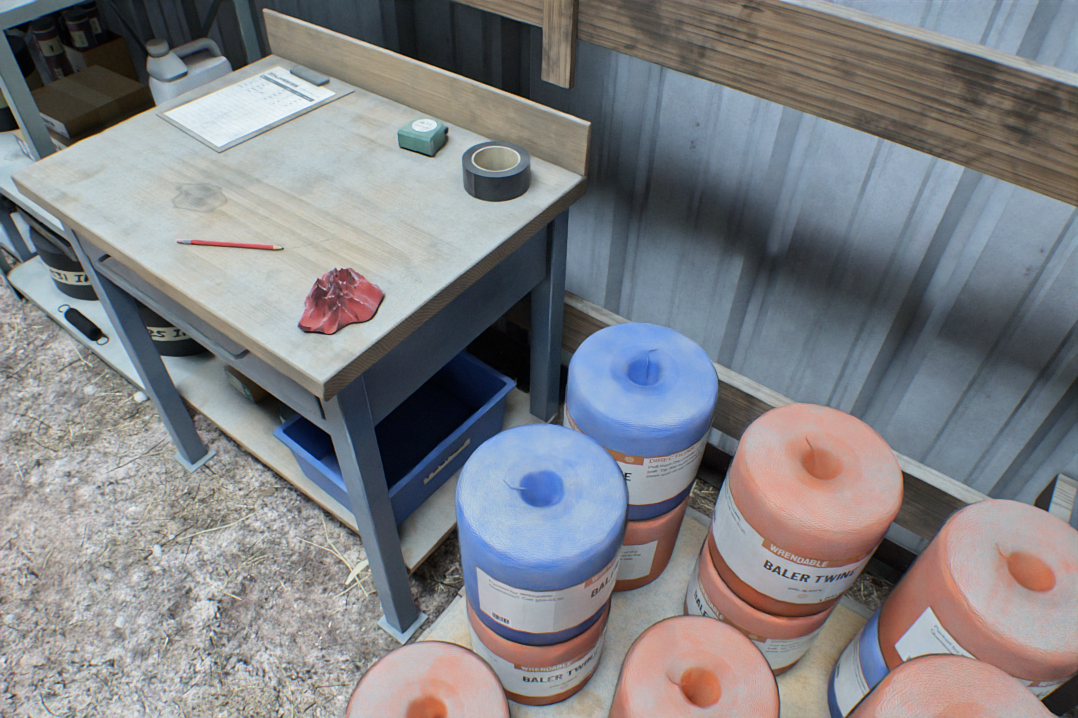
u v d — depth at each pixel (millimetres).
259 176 1291
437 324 1194
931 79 903
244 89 1512
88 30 1850
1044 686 951
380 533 1315
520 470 1085
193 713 1472
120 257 1163
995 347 1270
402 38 1708
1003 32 992
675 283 1638
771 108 1266
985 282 1212
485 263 1158
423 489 1545
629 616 1495
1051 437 1331
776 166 1340
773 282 1492
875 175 1228
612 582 1145
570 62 1198
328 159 1332
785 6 959
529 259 1350
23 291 2216
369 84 1501
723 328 1627
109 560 1706
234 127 1402
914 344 1398
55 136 1640
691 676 1173
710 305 1615
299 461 1571
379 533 1312
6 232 2249
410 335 1144
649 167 1524
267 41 2010
